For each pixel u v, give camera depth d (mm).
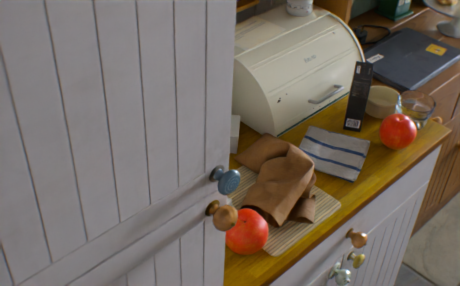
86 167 609
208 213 823
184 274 865
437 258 2278
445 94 1777
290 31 1432
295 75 1360
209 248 880
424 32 1930
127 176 663
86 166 608
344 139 1355
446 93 1779
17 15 469
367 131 1404
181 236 809
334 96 1459
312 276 1241
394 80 1640
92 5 518
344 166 1285
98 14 526
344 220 1184
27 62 497
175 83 647
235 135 1288
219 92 710
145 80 610
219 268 935
